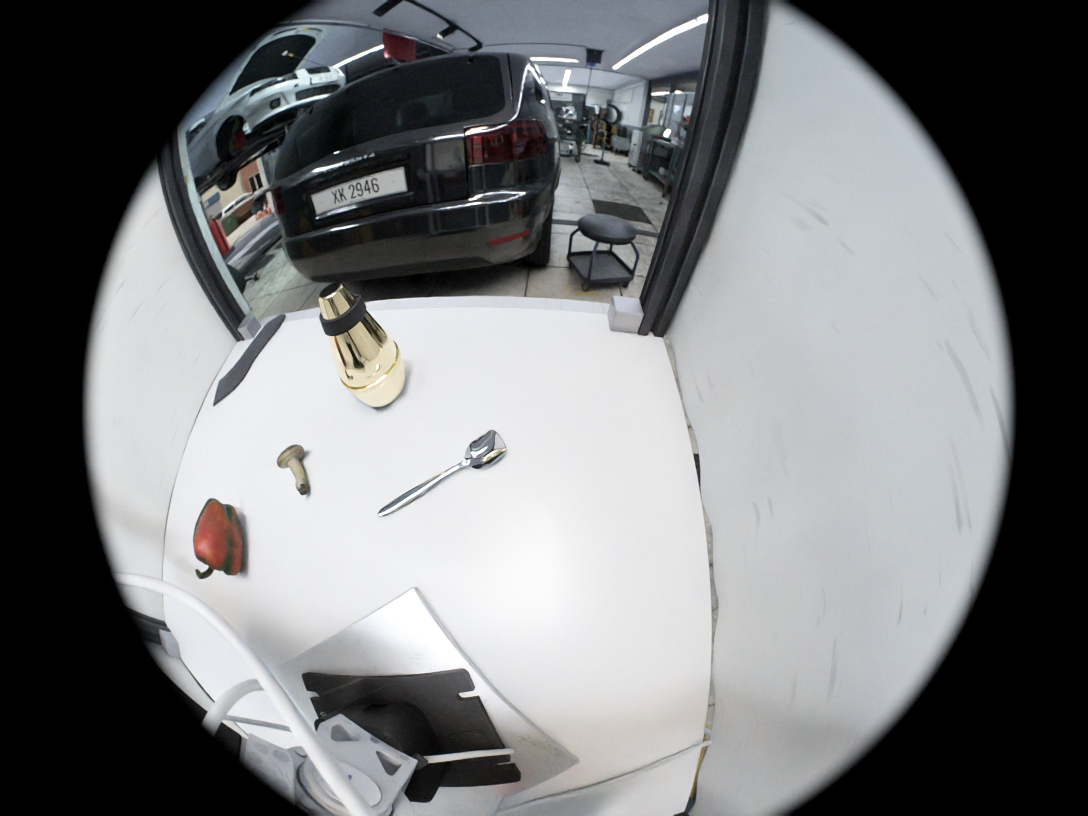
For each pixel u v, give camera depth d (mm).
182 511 157
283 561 183
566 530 238
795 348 149
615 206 2728
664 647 180
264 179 3452
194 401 243
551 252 1930
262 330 360
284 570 178
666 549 230
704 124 142
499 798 74
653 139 3164
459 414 295
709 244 252
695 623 190
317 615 164
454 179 850
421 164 765
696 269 288
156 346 126
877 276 68
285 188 673
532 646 181
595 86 5959
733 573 187
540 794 85
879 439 78
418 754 73
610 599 206
